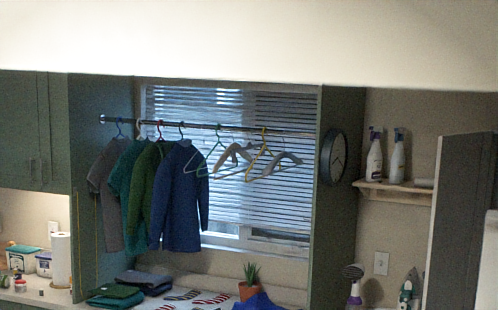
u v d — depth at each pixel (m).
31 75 4.393
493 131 3.593
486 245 2.021
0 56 1.191
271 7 0.994
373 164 3.879
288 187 4.308
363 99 3.940
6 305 4.552
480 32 0.897
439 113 3.830
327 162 3.551
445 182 3.413
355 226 4.143
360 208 4.122
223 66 1.041
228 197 4.460
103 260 4.515
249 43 1.018
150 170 4.060
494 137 3.631
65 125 4.391
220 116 4.352
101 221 4.440
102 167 4.149
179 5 1.046
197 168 3.896
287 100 4.173
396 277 4.134
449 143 3.364
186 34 1.052
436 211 3.420
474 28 0.899
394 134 3.949
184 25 1.050
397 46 0.940
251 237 4.518
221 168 4.437
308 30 0.981
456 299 3.707
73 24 1.123
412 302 3.929
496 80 0.903
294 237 4.407
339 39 0.967
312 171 4.213
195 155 4.206
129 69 1.103
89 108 4.191
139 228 4.264
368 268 4.188
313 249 3.665
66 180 4.484
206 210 4.410
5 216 5.168
